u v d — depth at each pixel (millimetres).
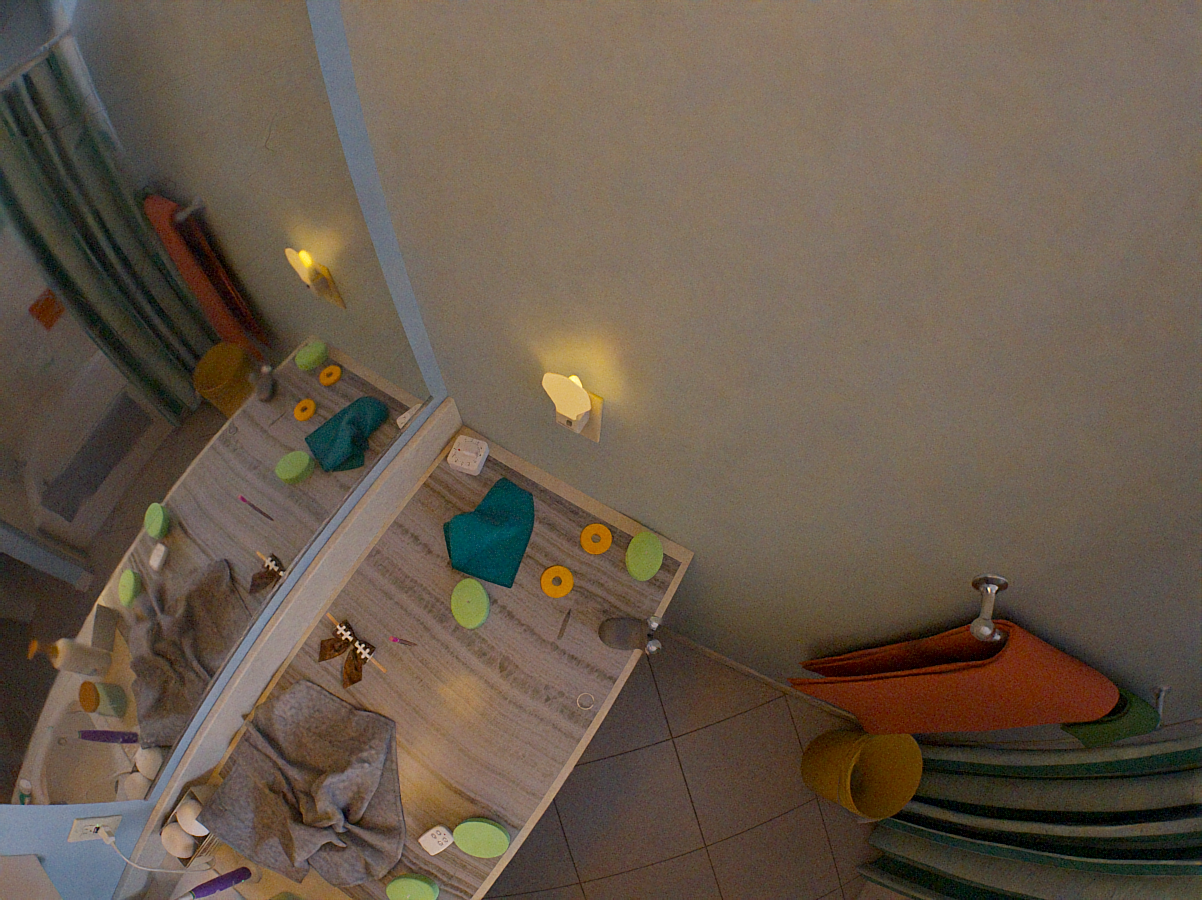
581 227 390
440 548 810
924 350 295
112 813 287
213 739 512
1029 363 240
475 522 798
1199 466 156
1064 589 352
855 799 1095
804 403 412
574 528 847
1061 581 348
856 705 801
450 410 867
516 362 637
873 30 154
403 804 565
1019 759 691
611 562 817
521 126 327
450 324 650
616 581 799
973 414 303
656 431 588
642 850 1129
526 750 637
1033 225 177
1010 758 724
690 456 591
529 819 574
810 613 785
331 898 439
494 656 717
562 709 678
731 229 316
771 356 392
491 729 652
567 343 541
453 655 712
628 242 378
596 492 852
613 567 812
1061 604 370
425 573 783
